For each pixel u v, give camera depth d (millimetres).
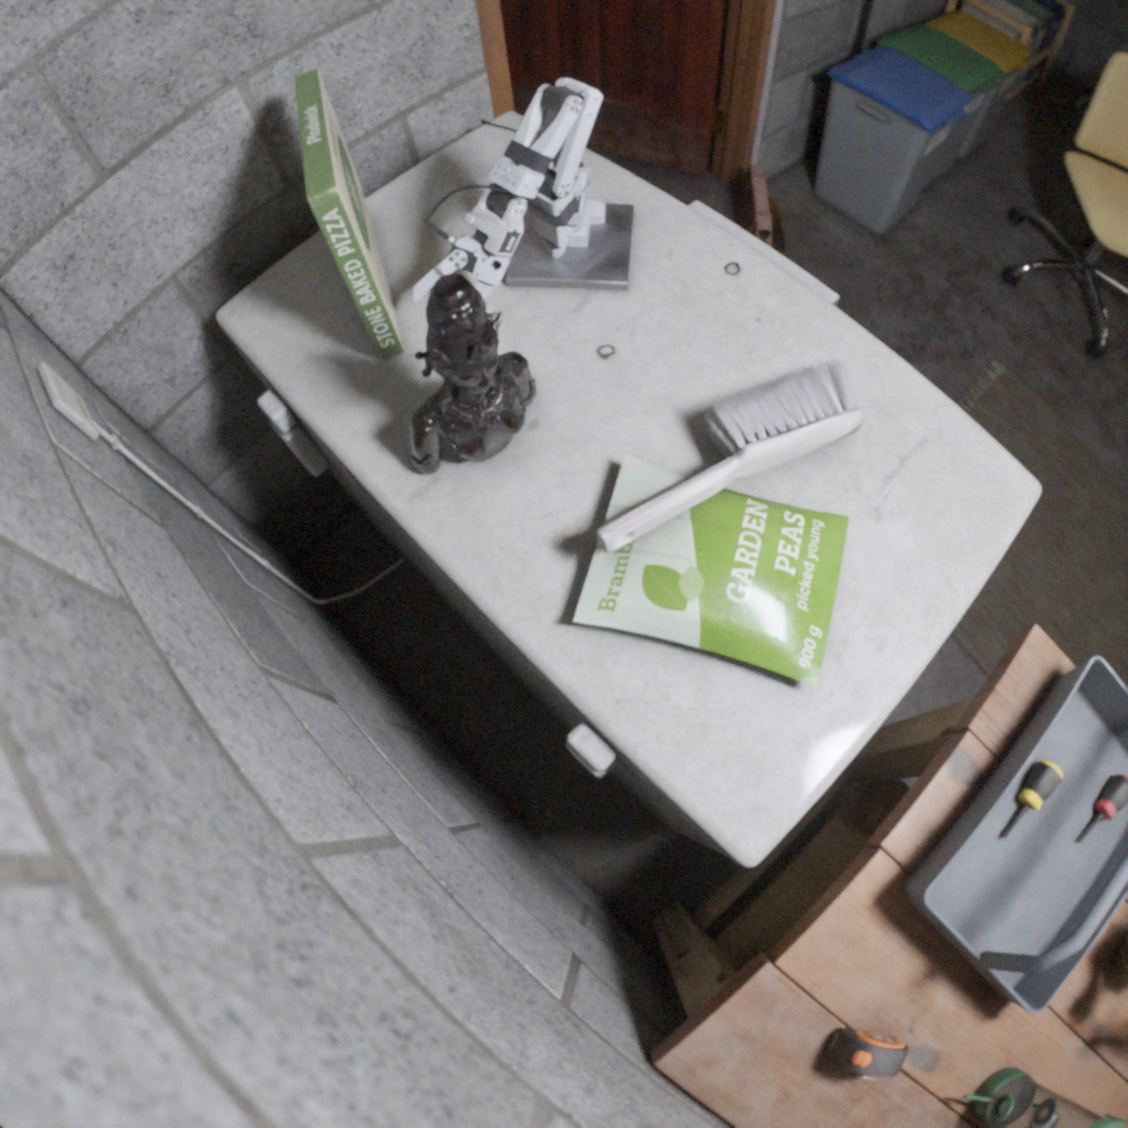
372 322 779
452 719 1546
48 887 172
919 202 2018
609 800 1473
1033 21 1733
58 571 375
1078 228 1996
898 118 1513
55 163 586
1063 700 575
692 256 884
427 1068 286
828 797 1231
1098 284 1900
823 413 727
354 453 809
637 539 707
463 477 791
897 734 1000
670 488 724
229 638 655
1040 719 602
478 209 737
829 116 1694
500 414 735
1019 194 2049
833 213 1995
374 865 503
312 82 658
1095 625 1514
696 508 709
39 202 606
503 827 1194
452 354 627
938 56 1583
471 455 751
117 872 219
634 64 1708
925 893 524
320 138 613
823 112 1934
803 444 727
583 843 1445
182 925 230
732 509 703
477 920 598
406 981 364
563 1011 539
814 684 667
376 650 1606
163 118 665
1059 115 2276
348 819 543
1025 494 752
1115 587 1540
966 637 1530
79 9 447
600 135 2032
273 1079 190
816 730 681
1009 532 738
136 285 832
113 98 584
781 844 1208
